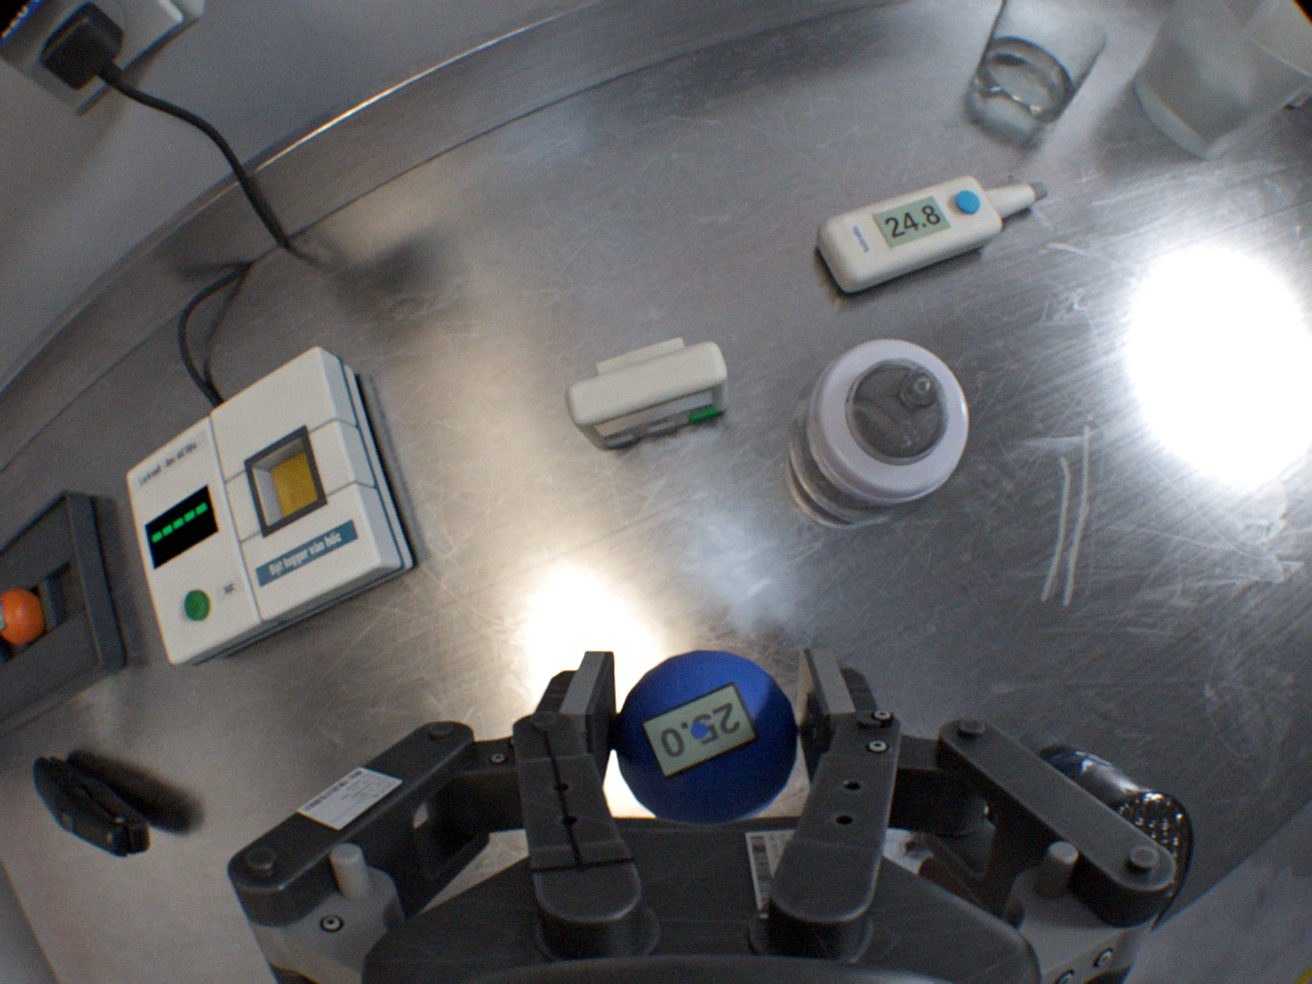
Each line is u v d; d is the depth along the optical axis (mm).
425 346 417
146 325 427
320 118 355
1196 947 1095
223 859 398
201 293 420
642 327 406
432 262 422
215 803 402
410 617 402
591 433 355
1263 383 368
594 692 149
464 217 423
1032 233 392
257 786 401
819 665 159
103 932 402
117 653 409
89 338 395
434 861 118
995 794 104
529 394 408
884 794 97
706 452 396
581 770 107
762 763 151
